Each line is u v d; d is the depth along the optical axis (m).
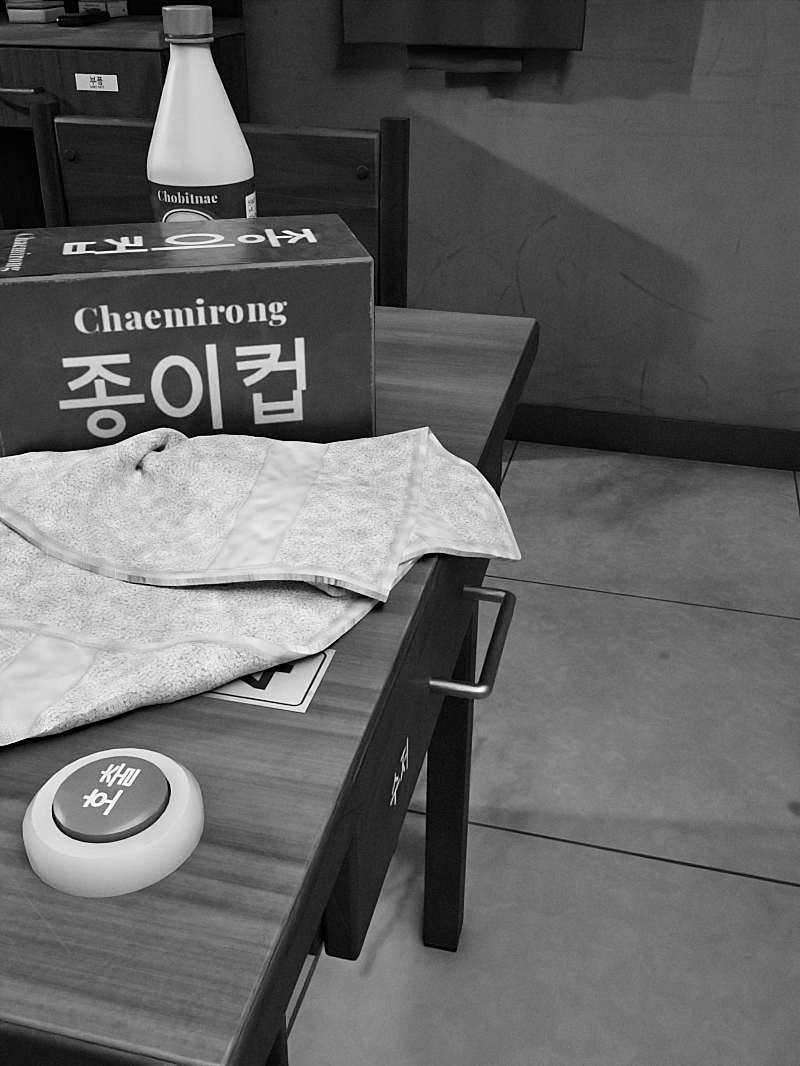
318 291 0.598
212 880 0.356
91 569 0.514
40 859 0.351
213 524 0.543
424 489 0.598
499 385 0.751
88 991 0.319
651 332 2.202
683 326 2.180
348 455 0.613
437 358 0.799
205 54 0.716
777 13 1.873
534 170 2.107
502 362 0.792
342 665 0.462
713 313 2.151
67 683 0.435
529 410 2.346
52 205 1.041
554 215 2.139
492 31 1.924
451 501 0.587
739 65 1.927
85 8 2.015
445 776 1.059
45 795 0.372
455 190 2.165
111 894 0.350
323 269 0.592
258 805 0.387
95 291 0.569
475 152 2.119
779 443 2.237
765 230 2.051
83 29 1.804
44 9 1.898
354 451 0.617
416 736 0.565
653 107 1.997
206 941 0.335
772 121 1.957
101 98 1.853
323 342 0.613
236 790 0.394
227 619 0.485
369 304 0.608
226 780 0.398
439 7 1.930
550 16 1.892
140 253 0.599
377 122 2.140
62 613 0.481
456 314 0.892
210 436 0.597
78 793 0.365
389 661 0.464
